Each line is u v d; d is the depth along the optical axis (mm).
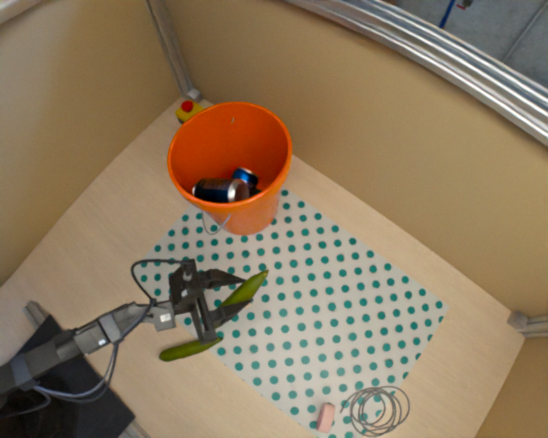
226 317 533
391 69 488
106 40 696
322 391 725
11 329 785
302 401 718
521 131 400
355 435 681
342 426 691
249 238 872
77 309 808
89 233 892
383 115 588
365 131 663
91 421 658
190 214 902
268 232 877
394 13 386
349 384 729
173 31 811
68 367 706
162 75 937
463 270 805
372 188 819
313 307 801
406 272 829
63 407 661
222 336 780
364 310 794
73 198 923
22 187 734
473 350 743
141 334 785
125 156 987
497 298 779
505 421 610
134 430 659
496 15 1145
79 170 883
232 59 763
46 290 829
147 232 889
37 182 769
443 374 727
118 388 731
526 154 421
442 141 534
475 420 677
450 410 691
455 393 706
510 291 712
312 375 740
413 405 703
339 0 398
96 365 752
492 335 754
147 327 792
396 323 779
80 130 803
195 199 610
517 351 733
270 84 751
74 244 881
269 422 703
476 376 718
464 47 361
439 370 731
